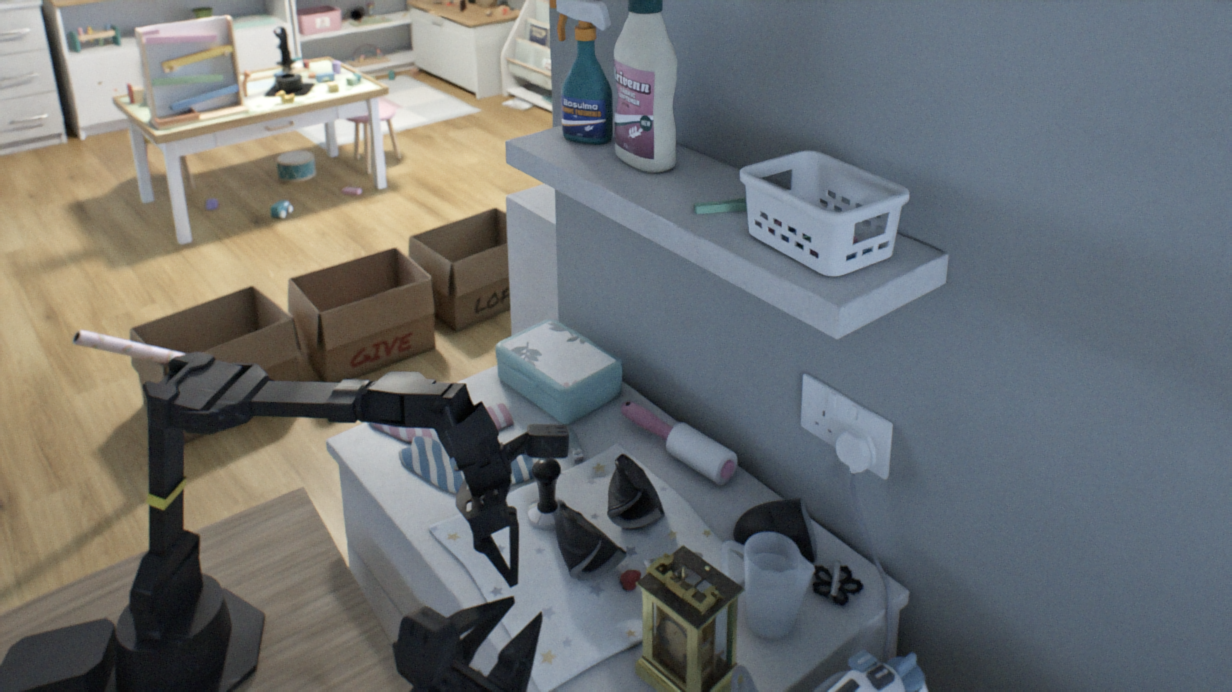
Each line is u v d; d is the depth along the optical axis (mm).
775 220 1230
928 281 1161
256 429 3044
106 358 3429
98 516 2714
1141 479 1055
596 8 1464
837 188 1231
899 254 1174
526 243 2158
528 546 1393
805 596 1311
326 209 4548
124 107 4359
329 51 6617
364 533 1602
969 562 1258
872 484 1361
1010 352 1144
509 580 1138
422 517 1454
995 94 1088
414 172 4952
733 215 1278
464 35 6011
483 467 1127
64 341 3538
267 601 1445
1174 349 997
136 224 4433
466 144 5316
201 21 4202
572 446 1578
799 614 1284
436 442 1594
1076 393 1090
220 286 3887
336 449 1601
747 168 1206
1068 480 1122
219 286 3887
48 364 3404
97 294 3848
